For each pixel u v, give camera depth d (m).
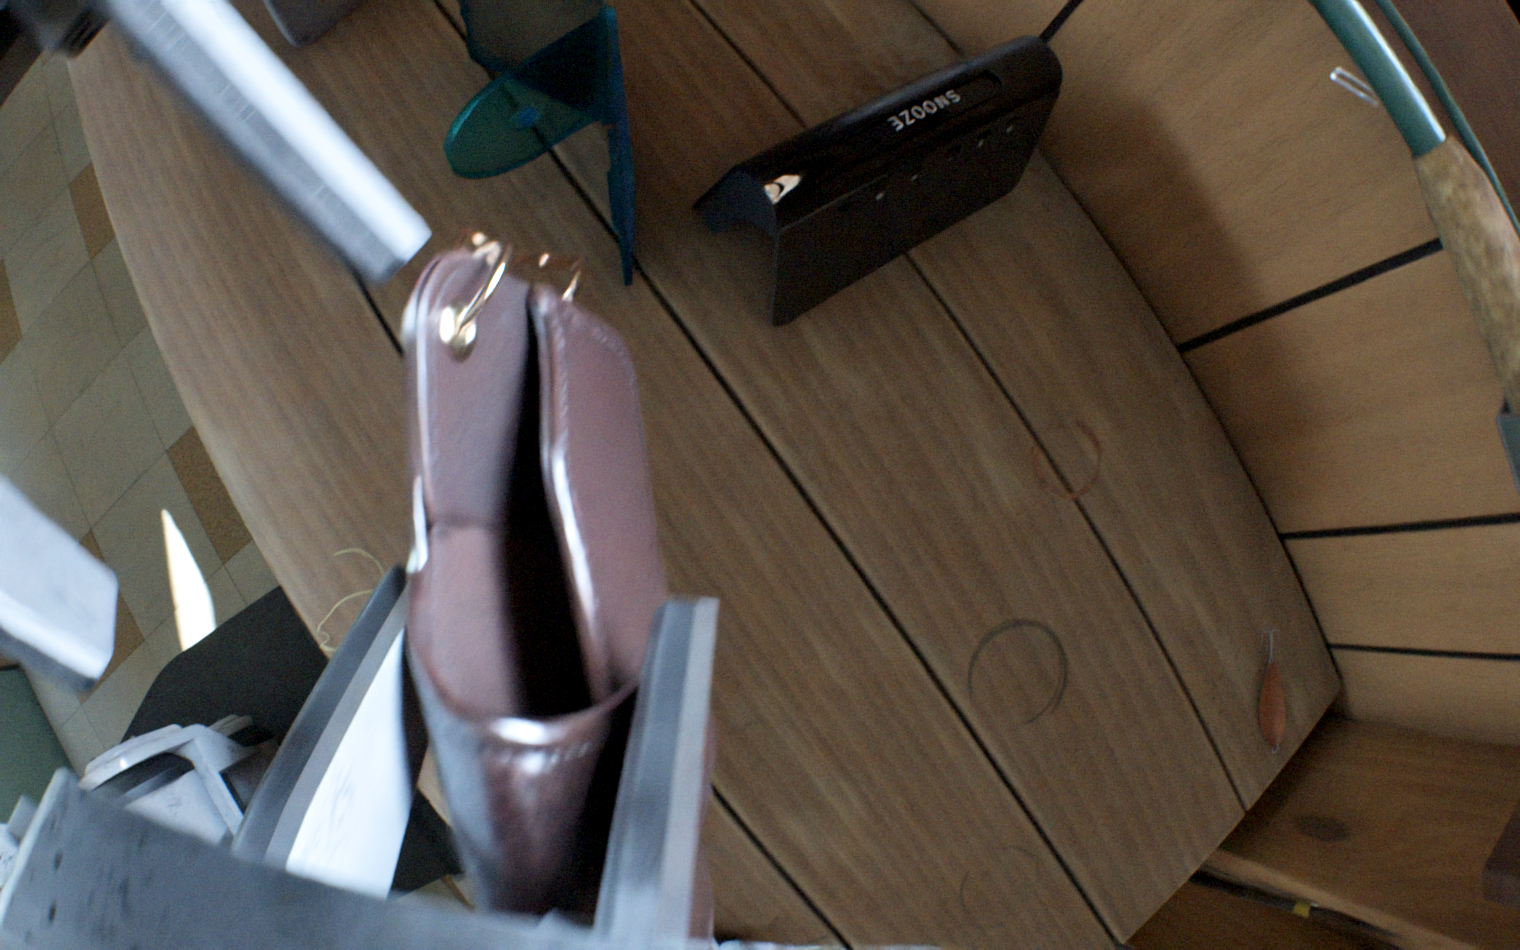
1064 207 0.473
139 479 1.124
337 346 0.408
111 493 1.112
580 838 0.103
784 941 0.414
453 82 0.428
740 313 0.439
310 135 0.069
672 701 0.101
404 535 0.406
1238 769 0.462
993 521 0.448
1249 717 0.465
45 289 1.109
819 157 0.335
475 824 0.099
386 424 0.409
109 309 1.132
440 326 0.116
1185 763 0.455
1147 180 0.413
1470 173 0.104
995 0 0.415
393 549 0.404
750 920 0.412
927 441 0.447
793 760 0.423
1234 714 0.464
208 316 0.397
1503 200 0.126
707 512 0.428
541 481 0.147
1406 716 0.422
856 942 0.419
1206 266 0.413
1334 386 0.367
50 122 1.123
